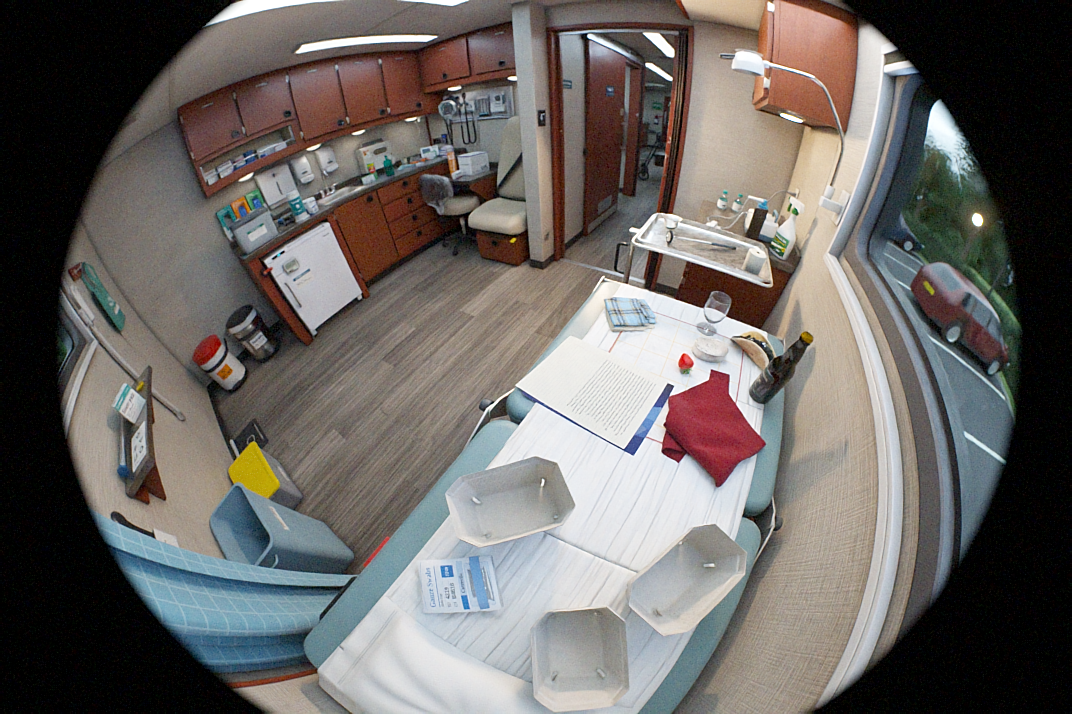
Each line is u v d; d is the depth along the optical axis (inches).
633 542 16.96
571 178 87.19
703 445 20.85
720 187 55.47
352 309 88.11
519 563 16.39
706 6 20.01
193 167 33.89
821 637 5.18
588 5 33.98
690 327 31.27
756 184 49.92
